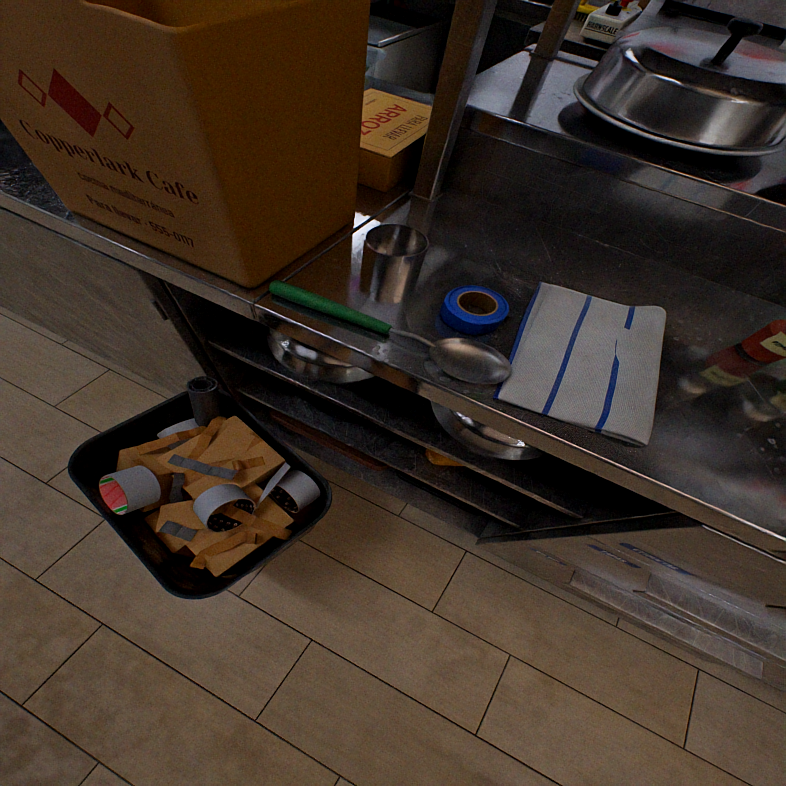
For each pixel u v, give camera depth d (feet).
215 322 2.252
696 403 1.368
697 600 1.801
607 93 1.522
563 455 1.294
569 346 1.430
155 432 2.616
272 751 2.759
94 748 2.676
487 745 2.896
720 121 1.396
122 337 2.742
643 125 1.479
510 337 1.450
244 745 2.761
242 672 2.982
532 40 4.019
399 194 1.894
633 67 1.428
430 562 3.552
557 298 1.562
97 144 1.131
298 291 1.386
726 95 1.338
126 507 2.183
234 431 2.451
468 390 1.298
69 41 0.866
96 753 2.664
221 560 2.131
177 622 3.112
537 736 2.954
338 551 3.523
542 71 1.924
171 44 0.756
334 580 3.391
